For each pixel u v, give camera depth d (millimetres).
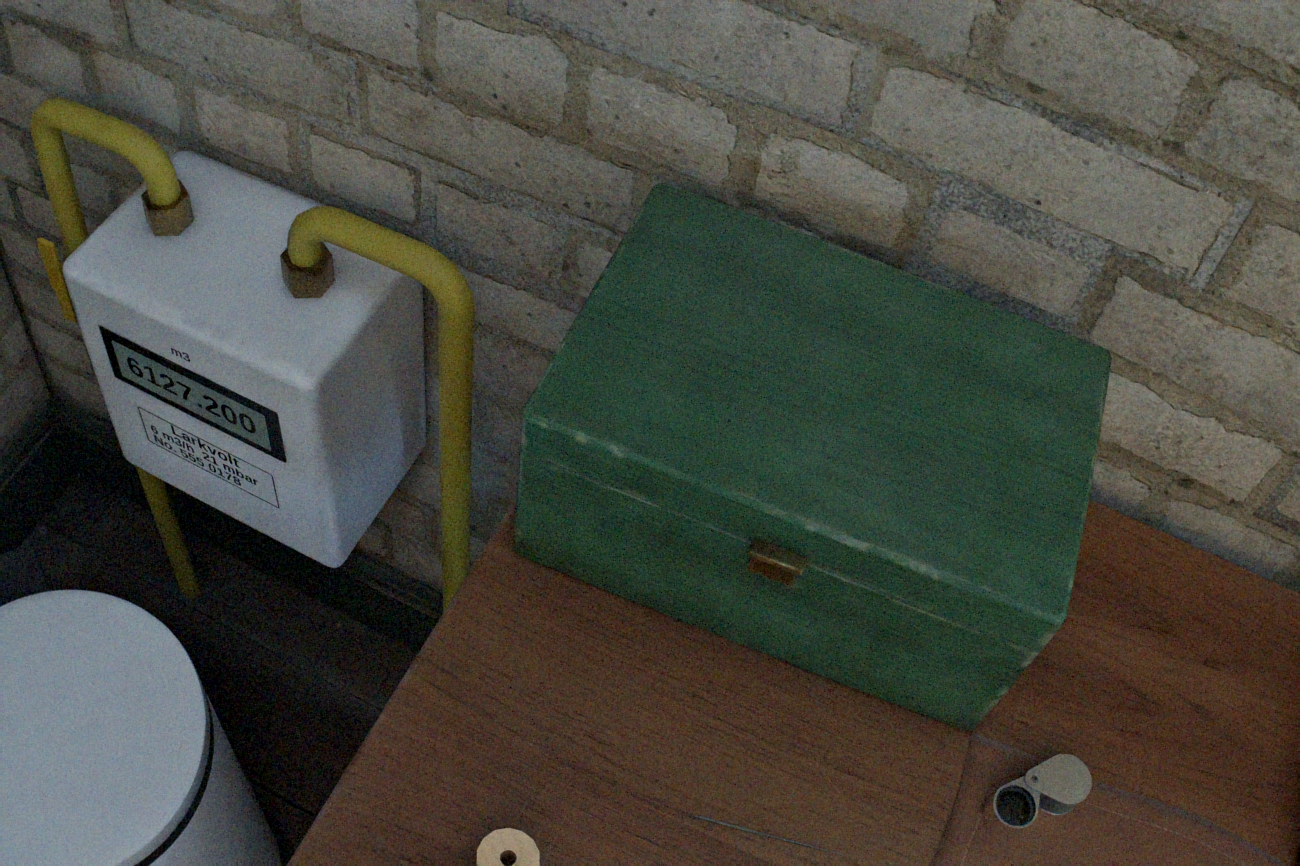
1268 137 575
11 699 904
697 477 583
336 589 1424
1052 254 695
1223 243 636
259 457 934
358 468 974
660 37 703
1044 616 559
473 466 1129
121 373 937
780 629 649
